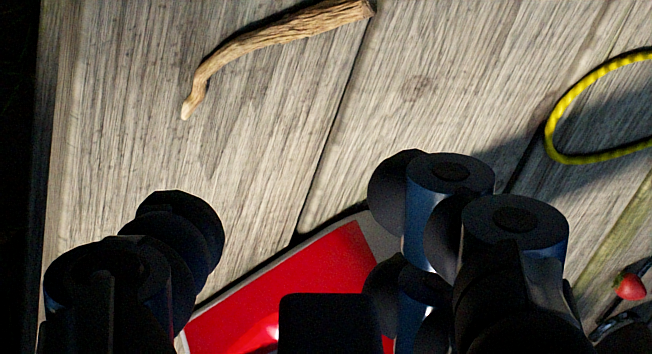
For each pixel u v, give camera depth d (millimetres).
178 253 198
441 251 190
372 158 478
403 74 444
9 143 1345
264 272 490
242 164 436
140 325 164
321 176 474
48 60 950
